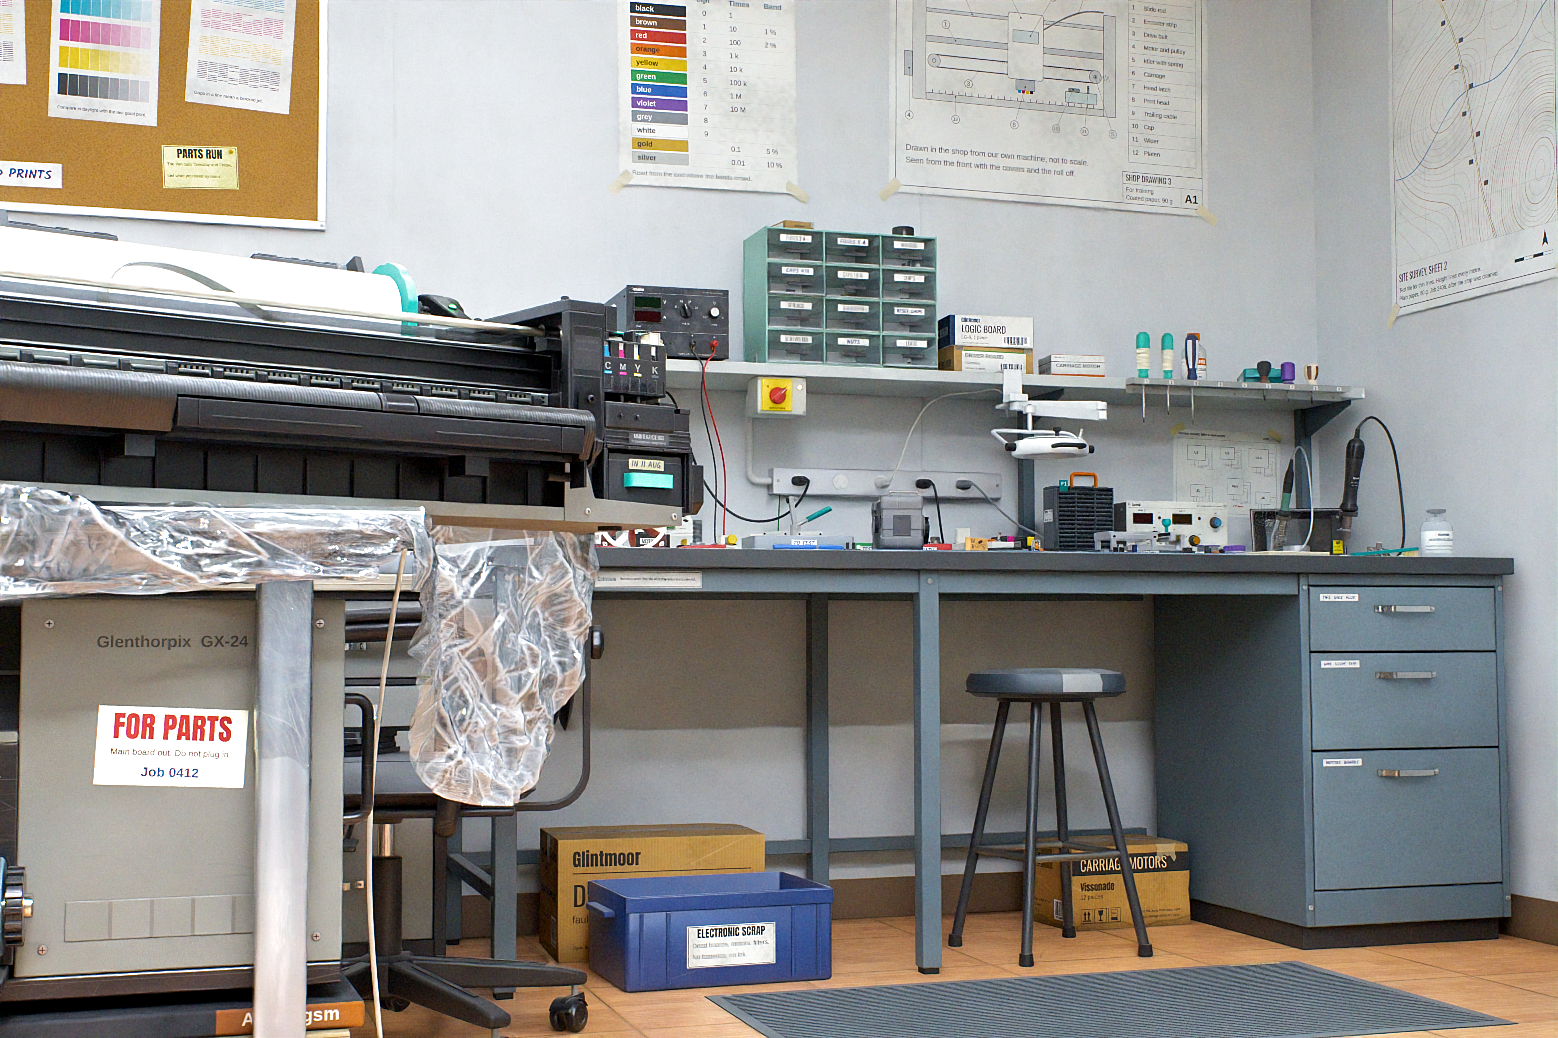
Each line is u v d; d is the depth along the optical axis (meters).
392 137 4.239
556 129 4.351
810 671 4.363
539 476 1.708
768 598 4.345
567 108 4.362
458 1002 2.884
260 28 4.154
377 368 1.715
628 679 4.330
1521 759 4.161
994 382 4.335
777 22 4.520
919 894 3.722
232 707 1.533
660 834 3.966
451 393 1.674
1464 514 4.353
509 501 1.687
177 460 1.503
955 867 4.541
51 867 1.487
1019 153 4.688
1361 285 4.739
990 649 4.599
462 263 4.270
